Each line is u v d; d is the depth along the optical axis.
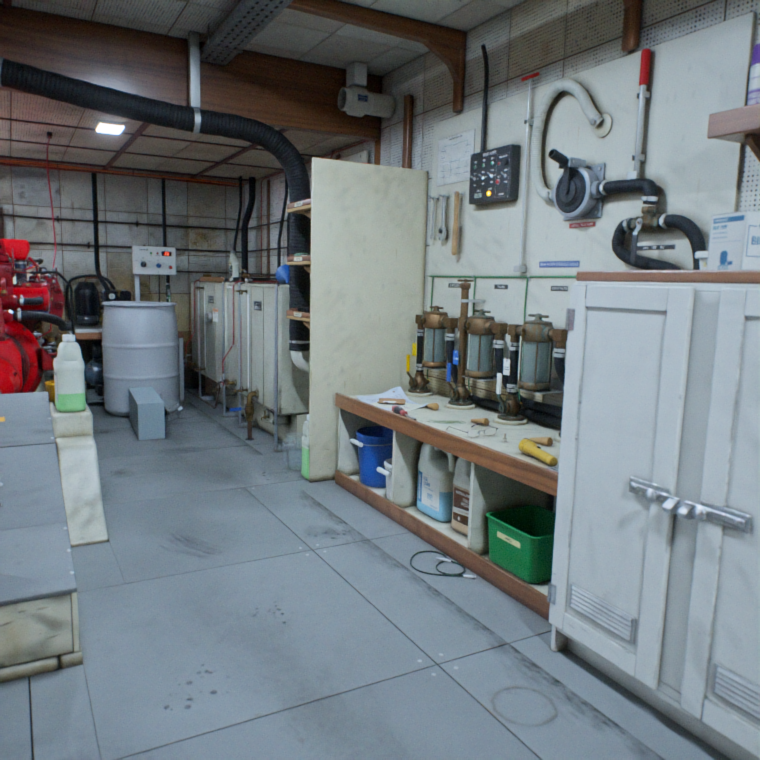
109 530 2.415
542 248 2.450
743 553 1.216
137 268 4.812
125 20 2.777
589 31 2.224
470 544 2.162
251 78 3.134
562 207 2.260
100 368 4.802
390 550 2.297
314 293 2.920
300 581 2.044
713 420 1.249
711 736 1.350
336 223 2.923
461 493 2.350
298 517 2.594
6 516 1.762
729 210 1.809
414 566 2.173
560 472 1.609
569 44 2.305
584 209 2.206
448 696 1.493
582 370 1.539
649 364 1.376
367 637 1.732
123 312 4.233
